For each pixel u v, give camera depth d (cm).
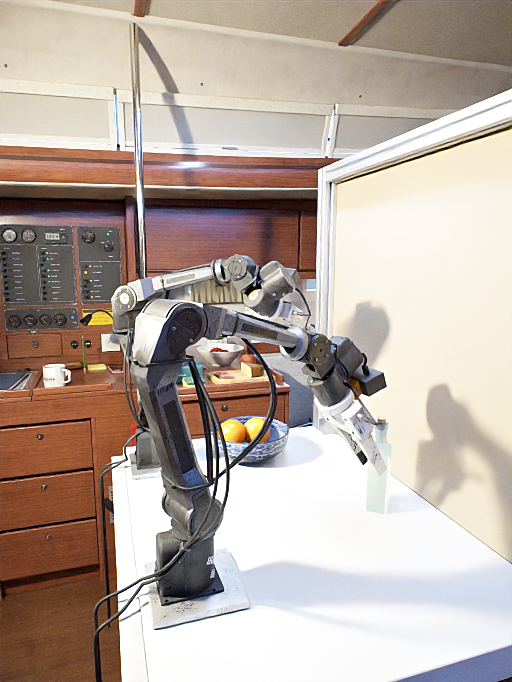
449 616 67.8
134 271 211.8
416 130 91.3
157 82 162.4
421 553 82.3
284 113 179.1
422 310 98.6
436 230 93.2
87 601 186.3
